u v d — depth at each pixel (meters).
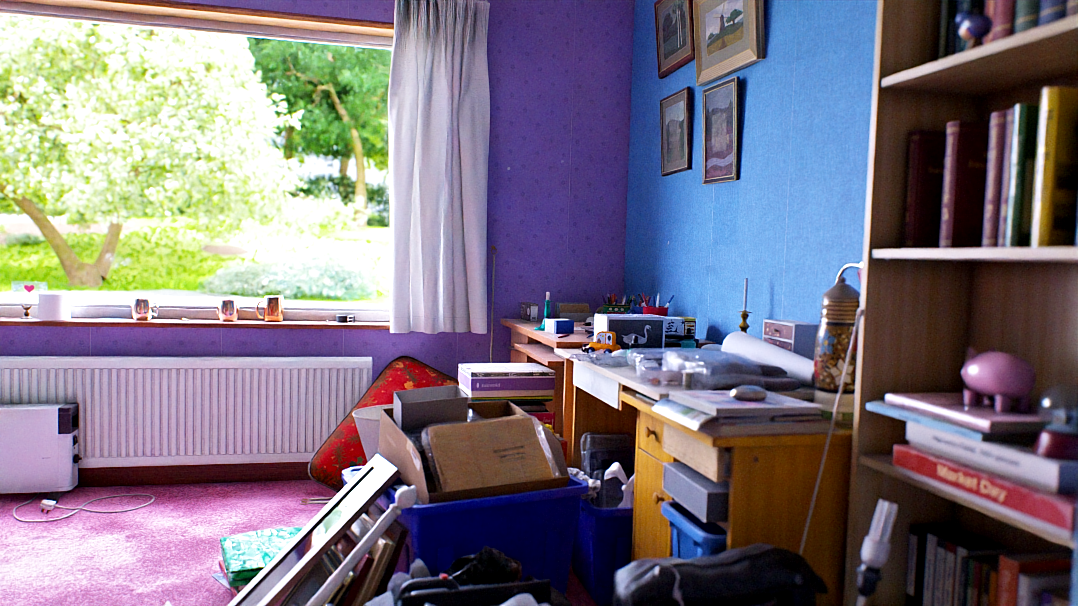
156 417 3.435
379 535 1.989
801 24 2.469
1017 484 1.309
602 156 3.923
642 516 2.211
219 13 3.469
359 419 2.574
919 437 1.548
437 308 3.653
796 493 1.741
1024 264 1.618
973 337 1.745
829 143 2.317
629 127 3.945
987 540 1.673
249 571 2.380
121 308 3.583
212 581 2.532
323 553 2.101
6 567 2.589
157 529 2.984
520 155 3.827
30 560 2.650
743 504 1.712
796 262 2.477
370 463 2.314
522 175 3.837
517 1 3.772
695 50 3.108
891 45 1.670
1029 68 1.479
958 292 1.752
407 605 1.685
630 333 2.751
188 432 3.471
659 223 3.558
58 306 3.397
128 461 3.421
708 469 1.752
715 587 1.509
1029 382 1.471
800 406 1.739
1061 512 1.213
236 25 3.612
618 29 3.897
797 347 2.293
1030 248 1.301
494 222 3.821
